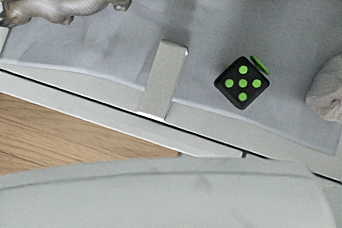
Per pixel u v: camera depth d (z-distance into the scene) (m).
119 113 0.444
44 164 1.261
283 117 0.437
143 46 0.438
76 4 0.388
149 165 0.085
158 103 0.380
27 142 1.259
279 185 0.079
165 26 0.436
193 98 0.438
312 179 0.082
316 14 0.431
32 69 0.443
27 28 0.440
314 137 0.437
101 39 0.438
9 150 1.262
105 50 0.439
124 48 0.438
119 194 0.078
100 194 0.078
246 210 0.076
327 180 0.442
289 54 0.434
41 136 1.257
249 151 0.462
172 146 0.444
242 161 0.087
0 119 1.258
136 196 0.077
